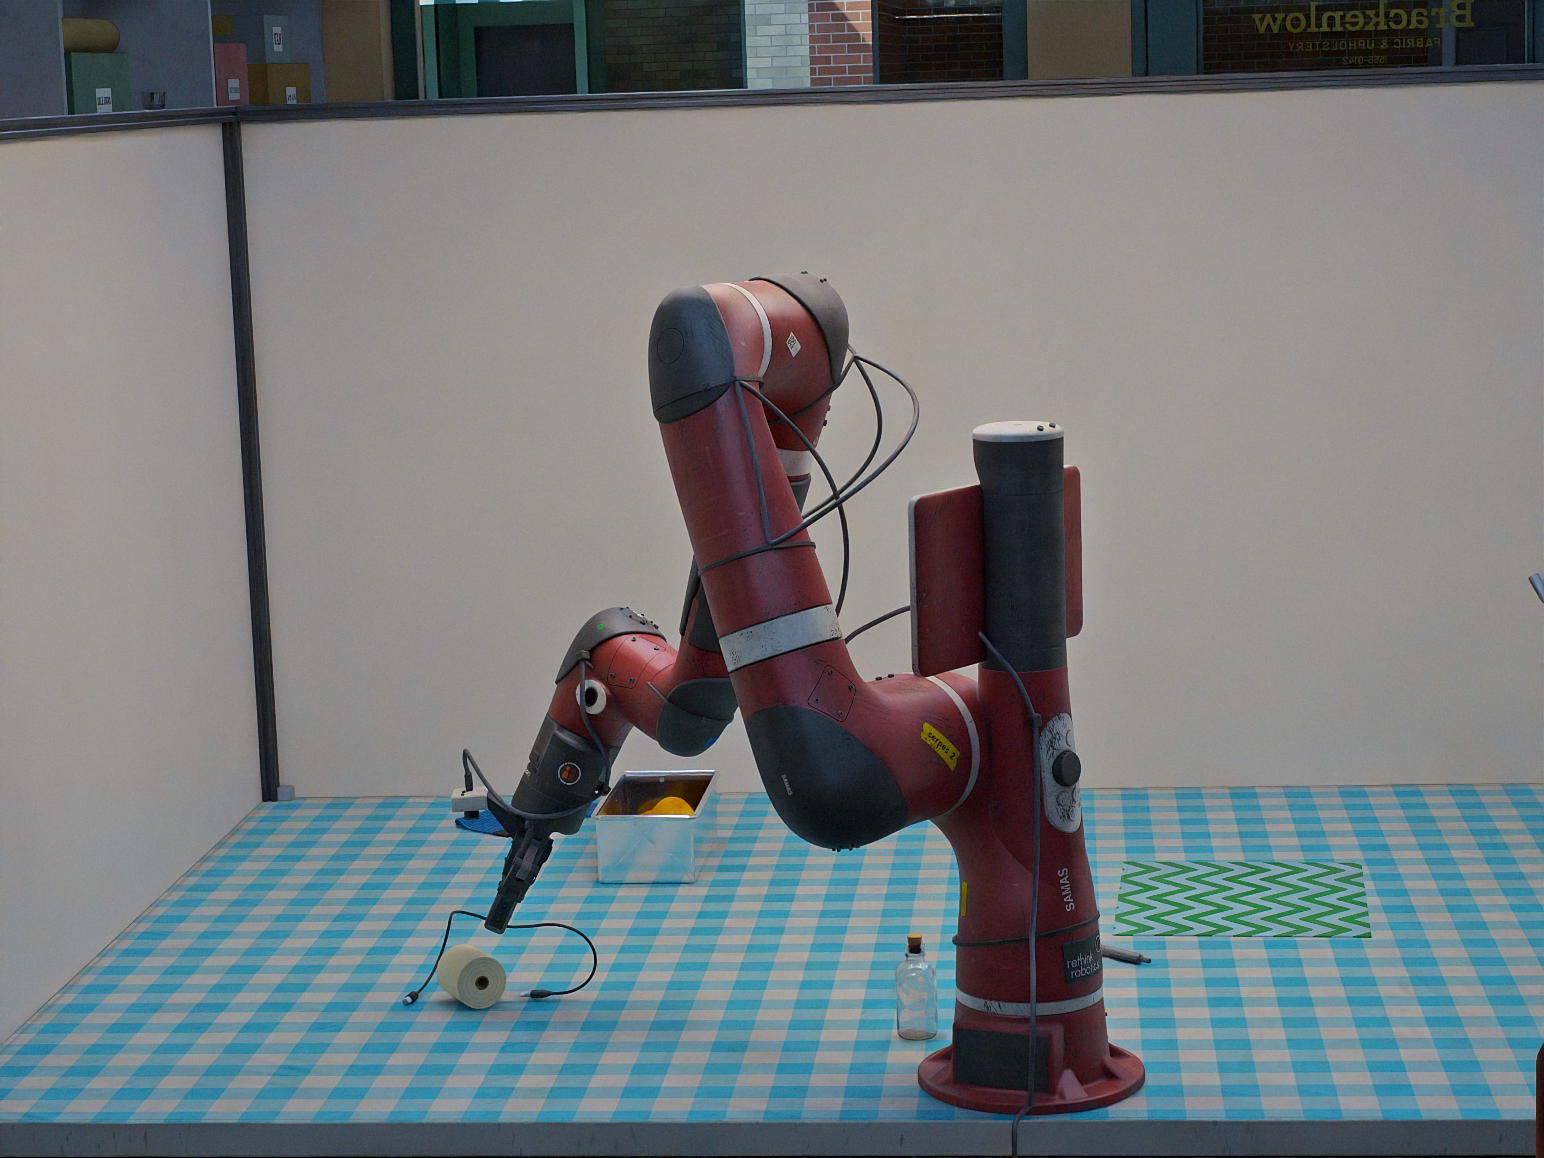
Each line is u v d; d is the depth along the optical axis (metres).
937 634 2.801
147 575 3.678
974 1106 2.855
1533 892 3.527
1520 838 3.768
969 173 3.983
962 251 4.000
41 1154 2.916
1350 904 3.497
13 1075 3.052
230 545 4.045
